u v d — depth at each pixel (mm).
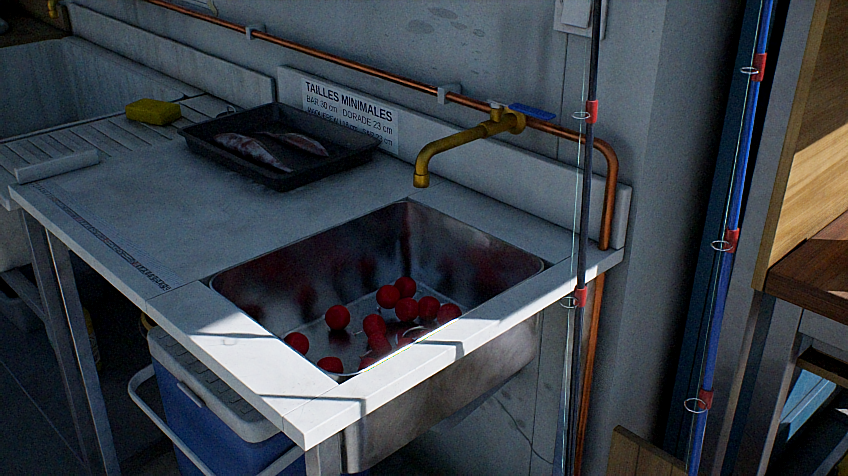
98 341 2271
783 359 1208
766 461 1323
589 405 1376
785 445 2029
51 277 1593
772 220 1116
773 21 1116
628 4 1069
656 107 1104
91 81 2372
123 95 2231
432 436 1776
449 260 1329
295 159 1498
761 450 1291
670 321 1401
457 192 1376
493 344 1116
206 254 1182
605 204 1160
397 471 1788
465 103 1303
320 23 1581
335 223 1272
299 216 1293
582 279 925
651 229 1224
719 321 806
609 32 1105
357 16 1491
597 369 1334
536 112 1132
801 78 1024
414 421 1046
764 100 1185
